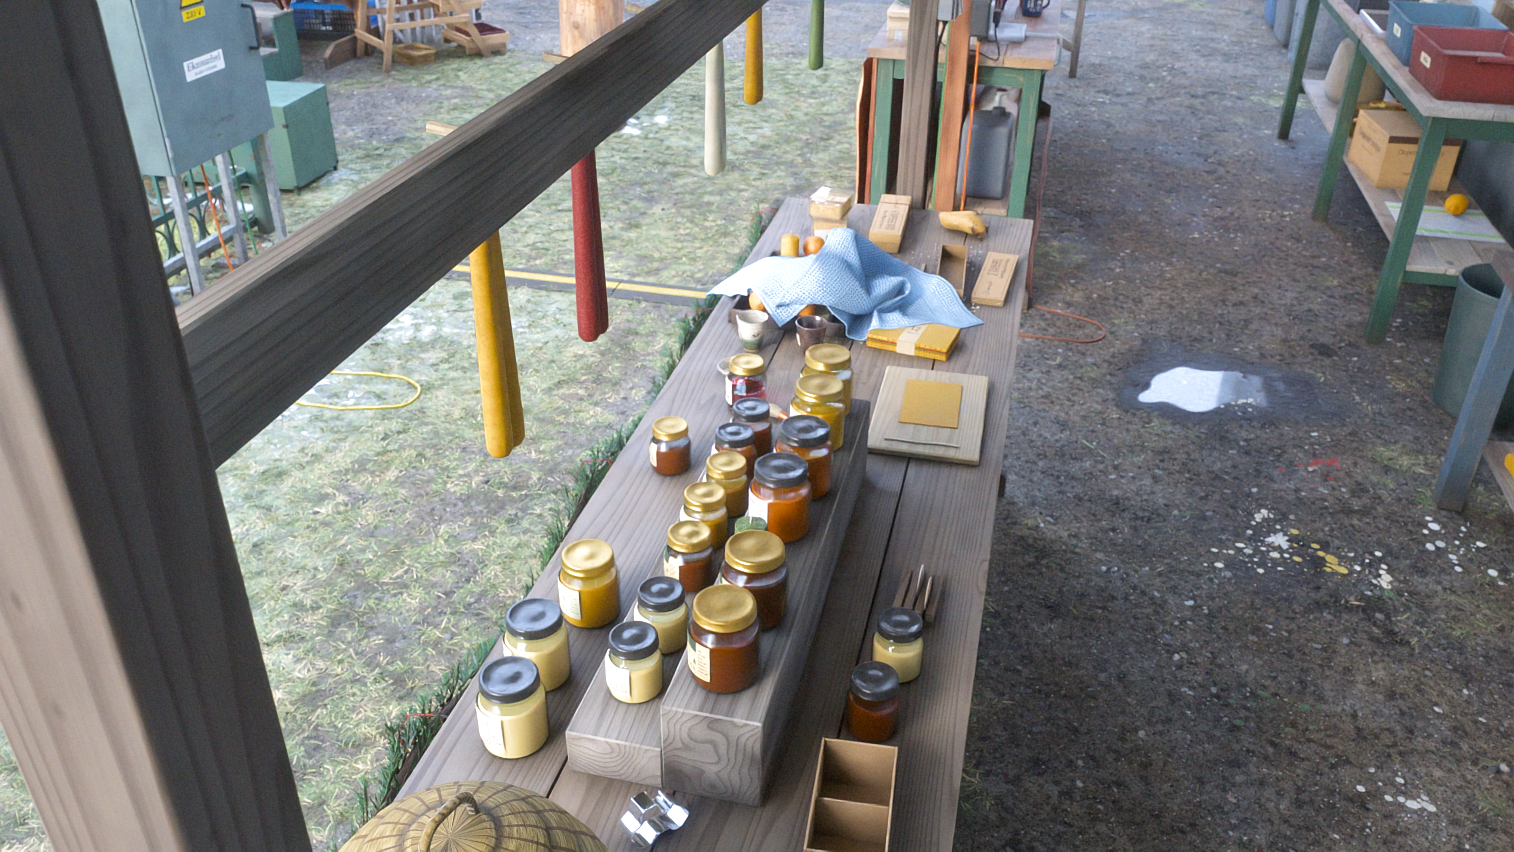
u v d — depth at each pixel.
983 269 2.672
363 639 2.816
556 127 0.871
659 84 1.088
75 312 0.361
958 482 1.953
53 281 0.351
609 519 1.852
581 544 1.628
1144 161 5.953
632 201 5.375
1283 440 3.649
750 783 1.348
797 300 2.354
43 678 0.415
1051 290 4.590
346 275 0.626
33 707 0.425
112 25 3.680
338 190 5.455
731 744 1.325
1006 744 2.552
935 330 2.376
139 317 0.388
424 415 3.718
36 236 0.343
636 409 3.765
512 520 3.224
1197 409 3.807
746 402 1.884
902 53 4.084
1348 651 2.820
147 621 0.410
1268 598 2.988
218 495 0.439
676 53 1.125
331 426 3.654
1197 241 5.042
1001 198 4.408
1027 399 3.850
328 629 2.846
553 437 3.613
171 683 0.427
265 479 3.386
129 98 3.794
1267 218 5.287
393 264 0.671
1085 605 2.957
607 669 1.407
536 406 3.774
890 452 2.018
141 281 0.386
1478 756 2.536
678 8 1.114
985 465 1.998
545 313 4.357
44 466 0.363
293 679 2.697
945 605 1.682
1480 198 5.378
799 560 1.554
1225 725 2.607
